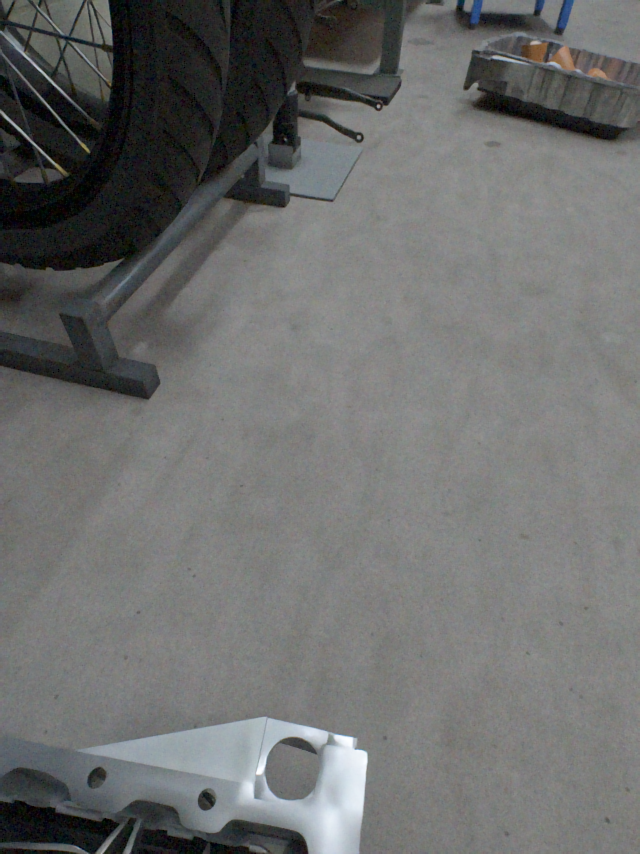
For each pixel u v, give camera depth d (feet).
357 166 3.331
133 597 1.381
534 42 4.133
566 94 3.784
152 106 1.391
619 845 1.071
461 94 4.429
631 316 2.338
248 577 1.432
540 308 2.352
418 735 1.191
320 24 3.183
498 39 4.114
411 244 2.692
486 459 1.748
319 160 3.322
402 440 1.789
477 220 2.900
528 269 2.573
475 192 3.142
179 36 1.282
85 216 1.726
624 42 5.984
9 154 2.456
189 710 1.206
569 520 1.598
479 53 3.858
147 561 1.451
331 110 4.026
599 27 6.483
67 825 1.025
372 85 4.282
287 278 2.434
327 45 5.355
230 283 2.387
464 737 1.192
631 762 1.172
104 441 1.733
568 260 2.647
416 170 3.326
